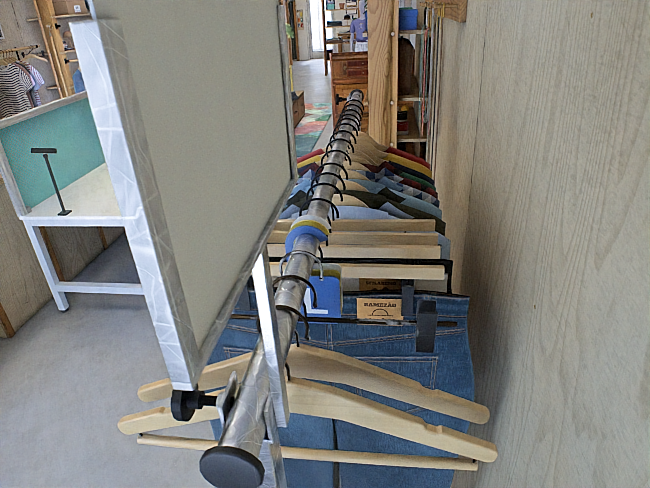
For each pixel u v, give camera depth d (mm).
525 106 731
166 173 147
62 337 2794
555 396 580
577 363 515
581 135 513
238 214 221
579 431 501
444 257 870
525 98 731
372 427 458
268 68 269
